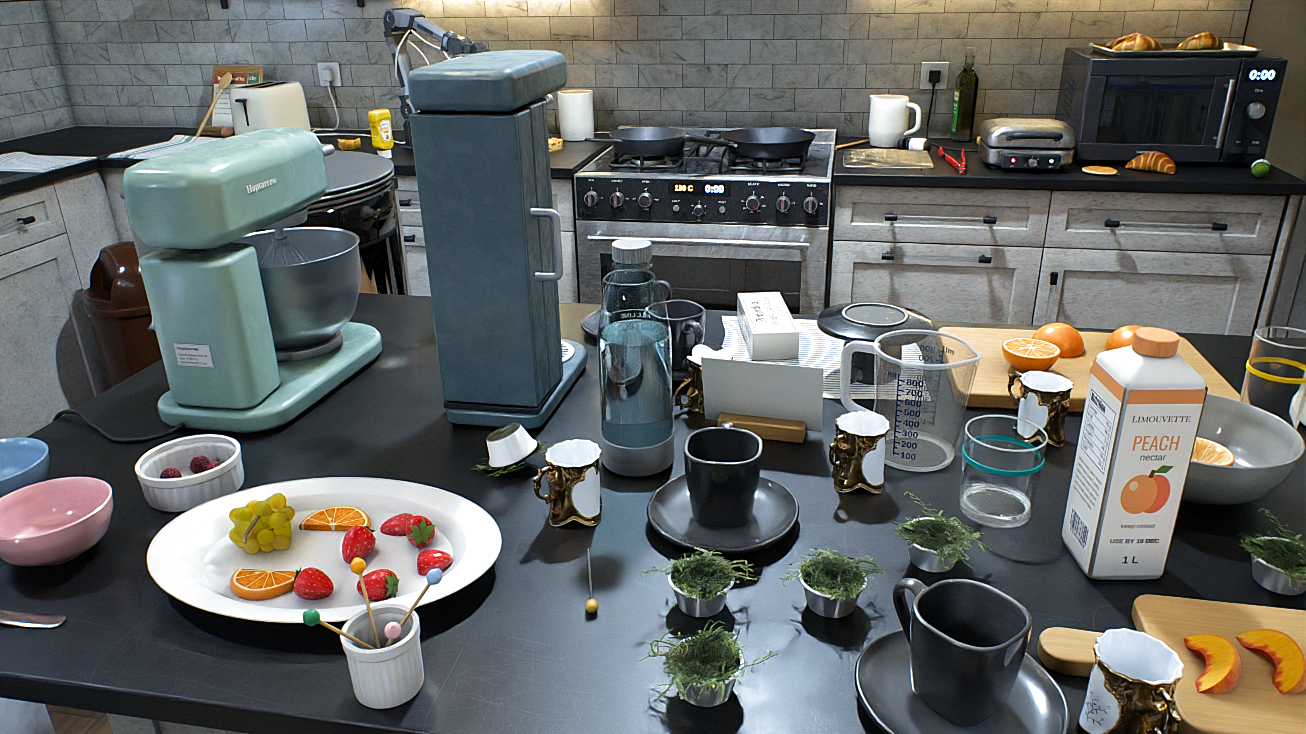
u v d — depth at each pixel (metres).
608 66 3.248
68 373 3.029
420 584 0.900
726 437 1.007
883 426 1.053
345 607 0.847
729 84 3.194
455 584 0.872
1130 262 2.593
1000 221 2.623
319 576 0.877
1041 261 2.645
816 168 2.774
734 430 1.002
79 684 0.793
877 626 0.842
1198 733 0.703
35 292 2.885
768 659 0.805
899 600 0.770
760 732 0.729
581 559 0.946
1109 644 0.717
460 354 1.179
